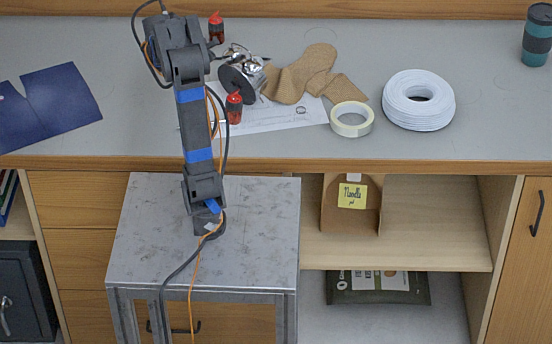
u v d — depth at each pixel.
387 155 2.109
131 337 1.957
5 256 2.423
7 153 2.116
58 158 2.113
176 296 1.856
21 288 2.508
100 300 2.496
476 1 2.450
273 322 2.549
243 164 2.115
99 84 2.295
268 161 2.108
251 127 2.179
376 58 2.370
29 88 2.279
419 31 2.454
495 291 2.439
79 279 2.436
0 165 2.131
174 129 2.174
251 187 2.022
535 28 2.258
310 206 2.549
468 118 2.201
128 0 2.467
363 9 2.474
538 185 2.167
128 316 1.907
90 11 2.494
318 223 2.503
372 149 2.124
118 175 2.169
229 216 1.960
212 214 1.884
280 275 1.844
